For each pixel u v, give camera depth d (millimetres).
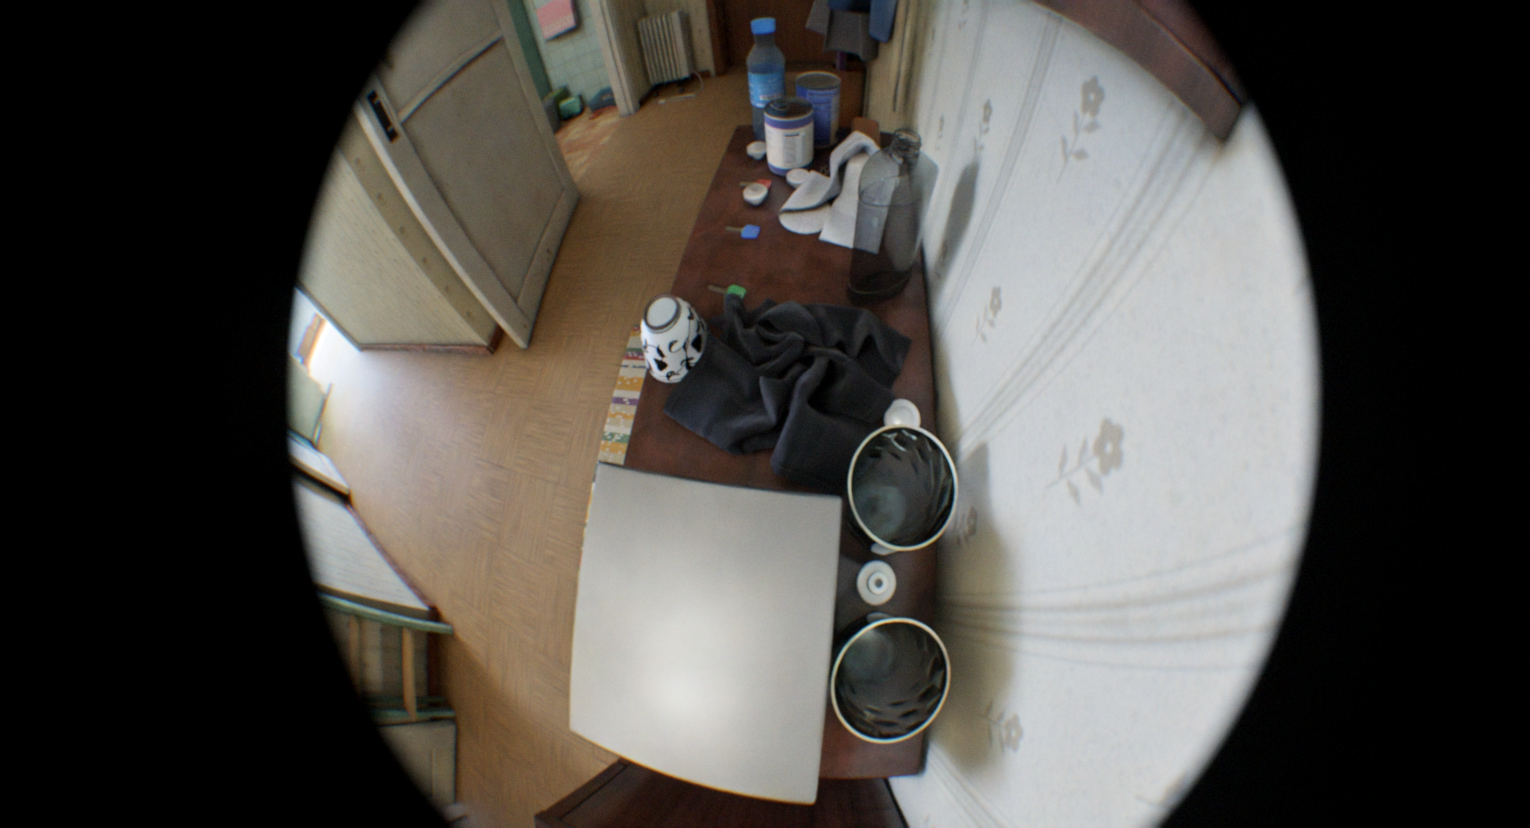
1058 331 163
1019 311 209
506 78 767
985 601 214
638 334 1177
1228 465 50
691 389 367
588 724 132
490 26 548
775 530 182
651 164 1631
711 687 149
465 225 756
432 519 875
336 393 1142
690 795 238
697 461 349
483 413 1068
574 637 154
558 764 594
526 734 616
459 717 565
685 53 1815
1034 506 175
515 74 814
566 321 1223
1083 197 130
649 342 349
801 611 166
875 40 913
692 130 1762
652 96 2077
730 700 146
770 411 342
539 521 919
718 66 2072
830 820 226
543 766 577
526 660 731
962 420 306
